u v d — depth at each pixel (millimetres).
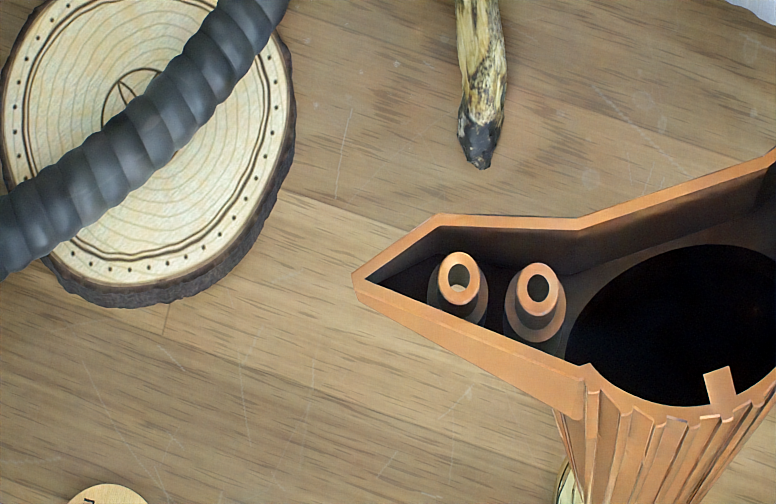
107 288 596
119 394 600
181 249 599
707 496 594
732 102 621
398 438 597
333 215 613
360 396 600
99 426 598
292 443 597
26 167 604
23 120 607
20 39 613
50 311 606
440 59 624
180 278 597
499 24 609
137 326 605
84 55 612
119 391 600
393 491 594
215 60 595
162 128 591
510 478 595
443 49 625
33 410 599
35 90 610
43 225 585
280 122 608
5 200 587
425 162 617
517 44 626
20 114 608
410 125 619
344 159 617
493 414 599
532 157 617
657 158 617
